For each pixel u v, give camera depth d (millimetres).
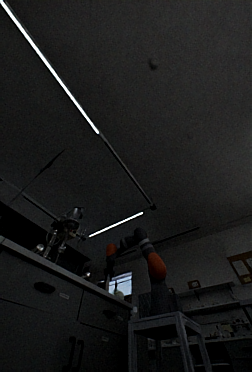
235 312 2841
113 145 2593
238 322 2558
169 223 3855
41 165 2809
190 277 3705
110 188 3153
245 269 3226
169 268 4140
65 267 1703
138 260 4865
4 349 550
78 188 3143
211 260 3714
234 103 2227
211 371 893
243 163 2833
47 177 2971
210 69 1984
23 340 601
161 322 895
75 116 2308
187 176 2995
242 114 2319
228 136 2522
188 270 3841
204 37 1800
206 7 1658
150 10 1666
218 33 1781
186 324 894
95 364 822
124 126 2405
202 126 2419
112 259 1575
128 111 2275
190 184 3115
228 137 2532
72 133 2462
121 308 1191
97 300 1025
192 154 2711
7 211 1401
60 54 1877
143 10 1665
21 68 1955
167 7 1654
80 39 1798
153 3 1636
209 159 2775
